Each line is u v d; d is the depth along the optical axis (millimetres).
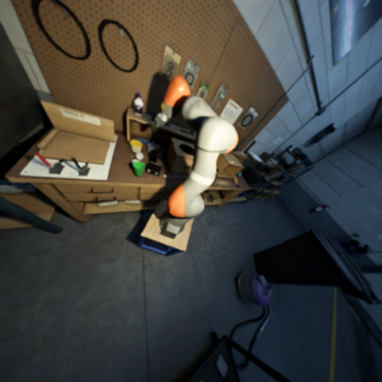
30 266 742
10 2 399
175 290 1098
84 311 746
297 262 1293
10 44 467
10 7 407
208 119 341
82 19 483
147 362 736
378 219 2646
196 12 567
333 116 1764
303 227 4054
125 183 721
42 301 681
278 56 861
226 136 357
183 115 467
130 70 659
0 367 488
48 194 628
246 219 2507
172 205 525
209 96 973
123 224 1239
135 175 788
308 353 1304
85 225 1058
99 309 787
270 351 1134
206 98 980
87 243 986
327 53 928
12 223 722
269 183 2328
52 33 486
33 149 549
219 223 2008
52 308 685
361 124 2435
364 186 2860
